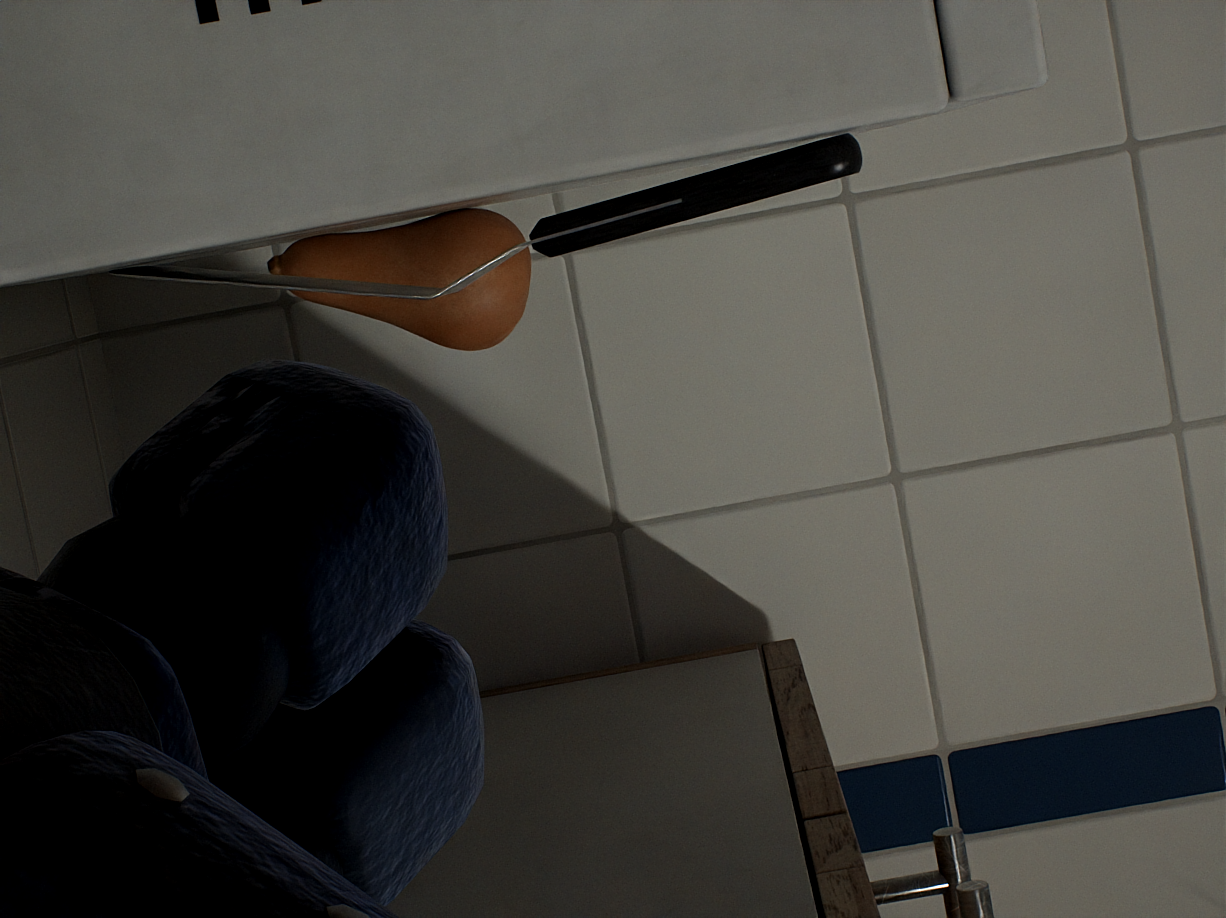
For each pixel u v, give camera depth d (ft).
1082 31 4.019
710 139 2.392
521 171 2.398
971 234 4.061
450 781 0.481
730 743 3.382
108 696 0.309
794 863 2.745
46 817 0.271
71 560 0.413
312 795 0.454
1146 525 4.112
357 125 2.395
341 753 0.455
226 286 4.091
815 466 4.109
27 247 2.414
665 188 2.764
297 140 2.398
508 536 4.132
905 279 4.071
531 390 4.102
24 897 0.263
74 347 3.921
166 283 4.092
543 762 3.479
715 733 3.460
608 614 4.144
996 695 4.149
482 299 3.550
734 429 4.104
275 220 2.408
